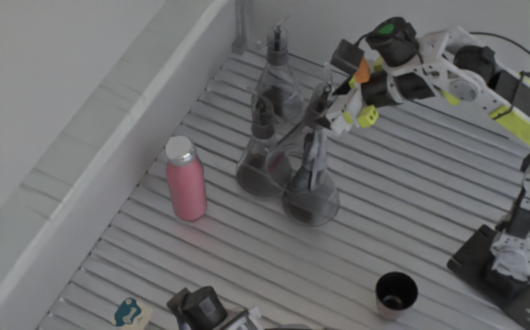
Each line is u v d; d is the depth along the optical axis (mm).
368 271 1610
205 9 629
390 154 1754
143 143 1672
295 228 1658
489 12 1526
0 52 1115
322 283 1589
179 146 1507
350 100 1269
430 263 1618
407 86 1230
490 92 1156
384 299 1559
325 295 1574
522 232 1379
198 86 1823
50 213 530
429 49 1215
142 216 1681
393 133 1785
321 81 1869
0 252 515
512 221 1368
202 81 1833
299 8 1780
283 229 1657
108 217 1656
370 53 1781
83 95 1371
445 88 1178
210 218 1686
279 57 1669
